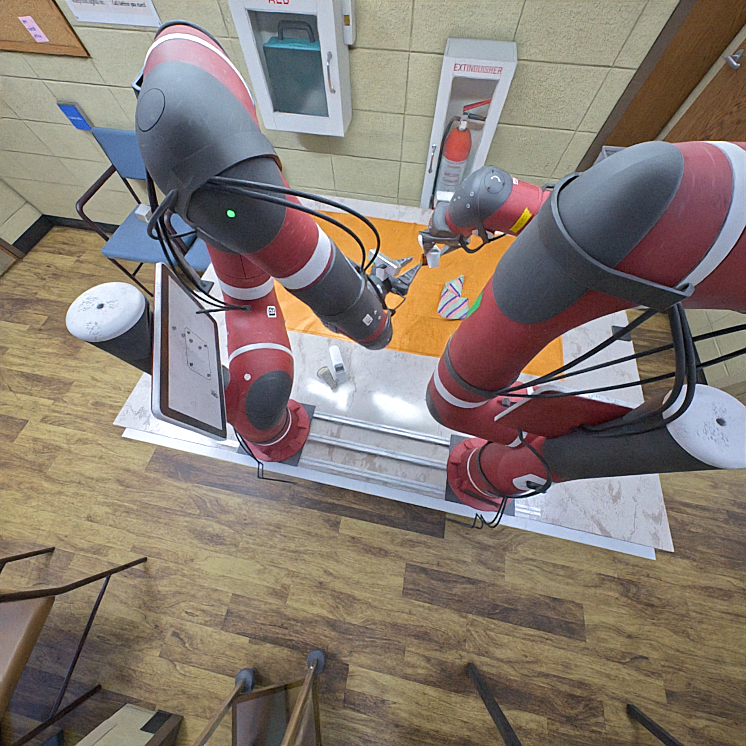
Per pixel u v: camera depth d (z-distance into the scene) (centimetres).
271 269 31.4
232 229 25.4
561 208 18.6
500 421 44.4
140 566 144.1
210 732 92.2
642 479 82.5
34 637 99.7
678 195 14.9
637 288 17.1
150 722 116.2
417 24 106.5
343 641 131.5
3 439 171.6
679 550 146.1
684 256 15.9
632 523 77.7
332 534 149.7
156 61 23.4
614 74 108.3
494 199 47.5
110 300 30.9
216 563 144.5
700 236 15.3
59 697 109.0
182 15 116.4
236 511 154.5
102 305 31.0
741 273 16.4
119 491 159.0
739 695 123.3
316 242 31.7
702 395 26.0
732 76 163.5
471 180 47.9
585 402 31.7
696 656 128.8
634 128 247.6
